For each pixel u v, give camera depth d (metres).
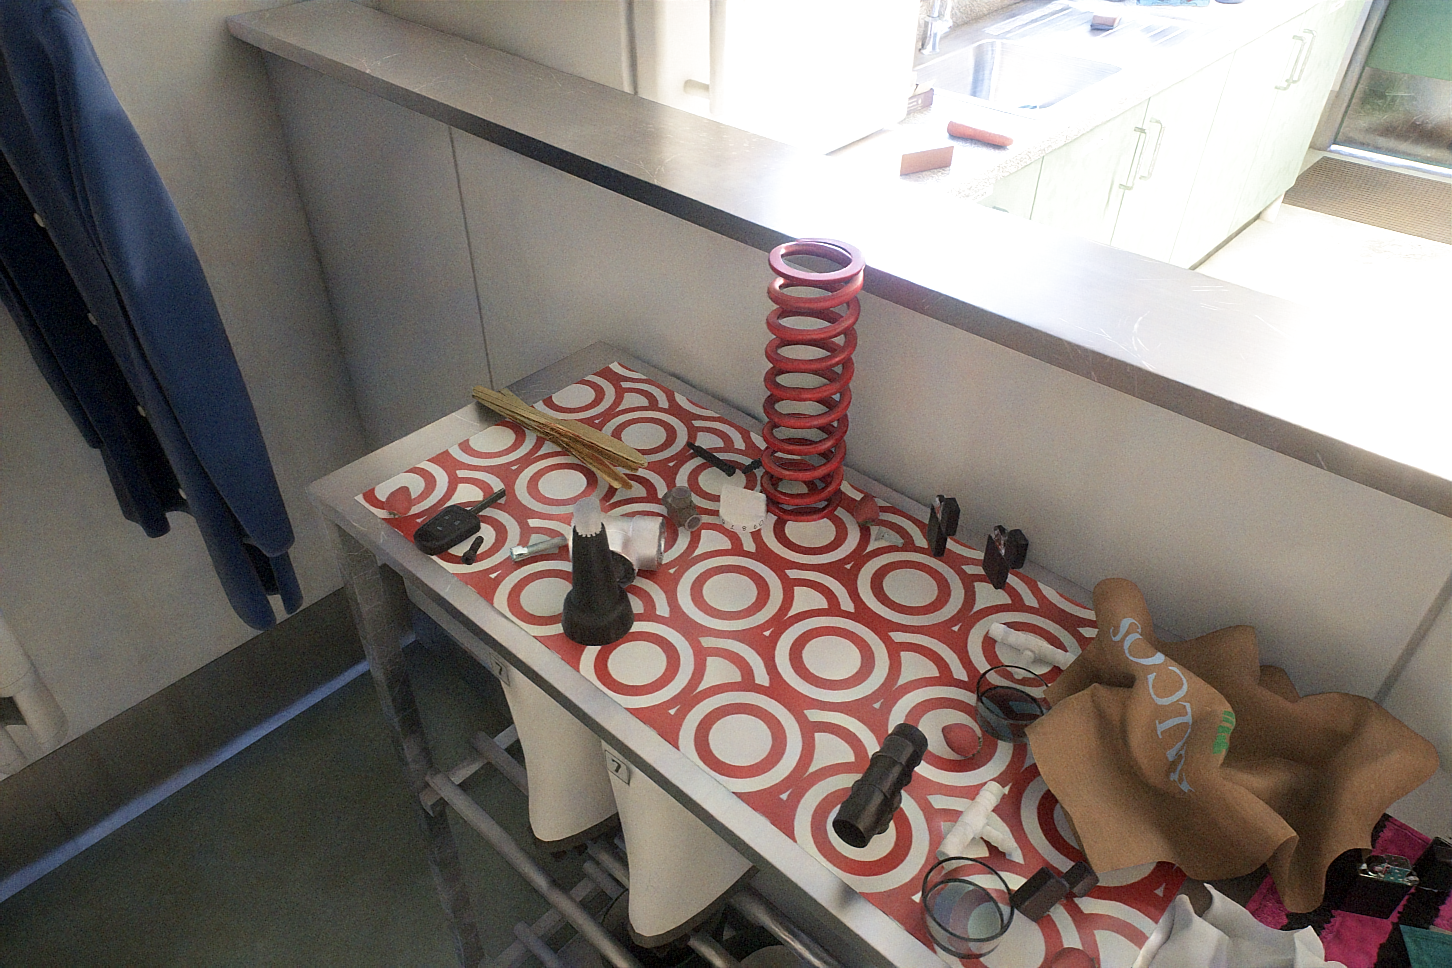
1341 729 0.704
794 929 1.102
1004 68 2.669
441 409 1.630
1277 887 0.649
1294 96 3.332
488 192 1.254
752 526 0.929
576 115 1.139
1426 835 0.696
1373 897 0.634
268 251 1.621
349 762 1.992
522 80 1.233
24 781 1.709
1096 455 0.830
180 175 1.479
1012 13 2.834
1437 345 0.750
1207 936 0.603
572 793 1.108
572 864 1.822
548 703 0.989
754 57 1.326
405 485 0.985
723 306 1.055
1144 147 2.483
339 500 0.969
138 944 1.717
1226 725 0.675
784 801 0.710
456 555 0.907
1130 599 0.754
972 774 0.728
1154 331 0.768
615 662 0.809
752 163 1.030
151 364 1.034
